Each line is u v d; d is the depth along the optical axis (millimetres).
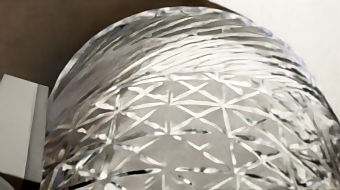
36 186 51
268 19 150
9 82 79
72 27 155
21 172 52
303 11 148
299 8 148
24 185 51
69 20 155
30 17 155
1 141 58
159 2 150
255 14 149
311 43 151
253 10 149
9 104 70
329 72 154
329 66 153
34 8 154
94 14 153
